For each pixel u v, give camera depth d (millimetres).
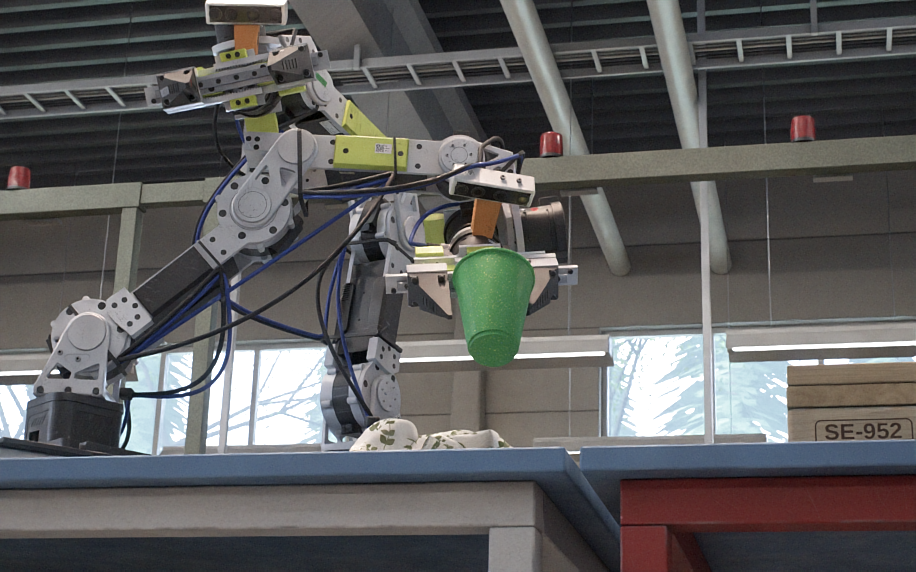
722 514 1354
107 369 1775
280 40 1903
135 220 4574
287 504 1444
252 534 1472
